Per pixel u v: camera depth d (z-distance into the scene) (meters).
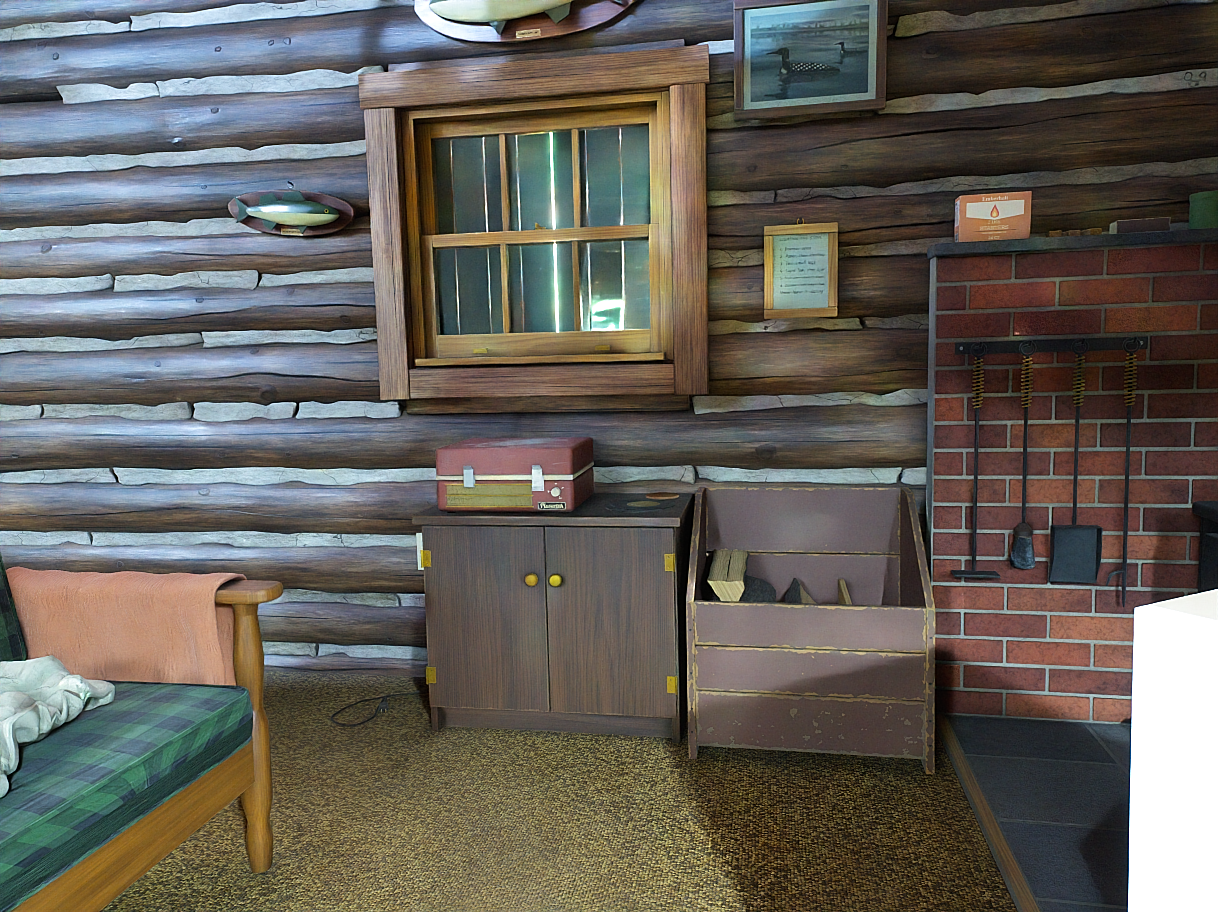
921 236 2.481
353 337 2.831
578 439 2.518
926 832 1.888
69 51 2.858
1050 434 2.346
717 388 2.624
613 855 1.825
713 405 2.642
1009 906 1.640
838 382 2.555
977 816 1.943
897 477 2.577
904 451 2.531
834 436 2.559
